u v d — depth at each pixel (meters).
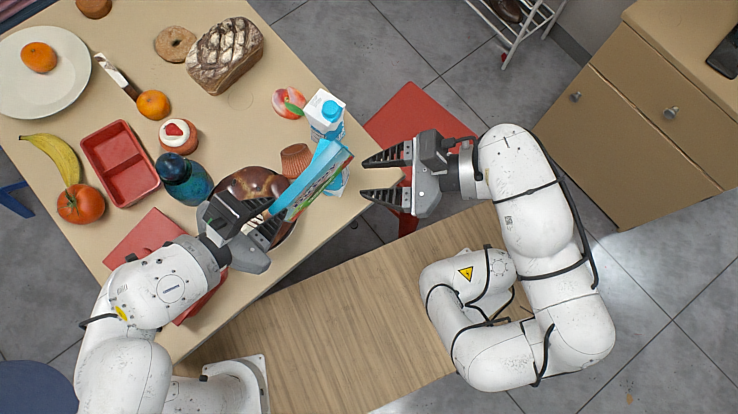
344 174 0.860
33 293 1.601
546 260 0.561
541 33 1.921
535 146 0.570
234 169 0.976
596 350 0.526
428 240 1.085
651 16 1.098
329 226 0.947
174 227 0.874
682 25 1.093
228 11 1.080
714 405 1.547
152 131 0.995
